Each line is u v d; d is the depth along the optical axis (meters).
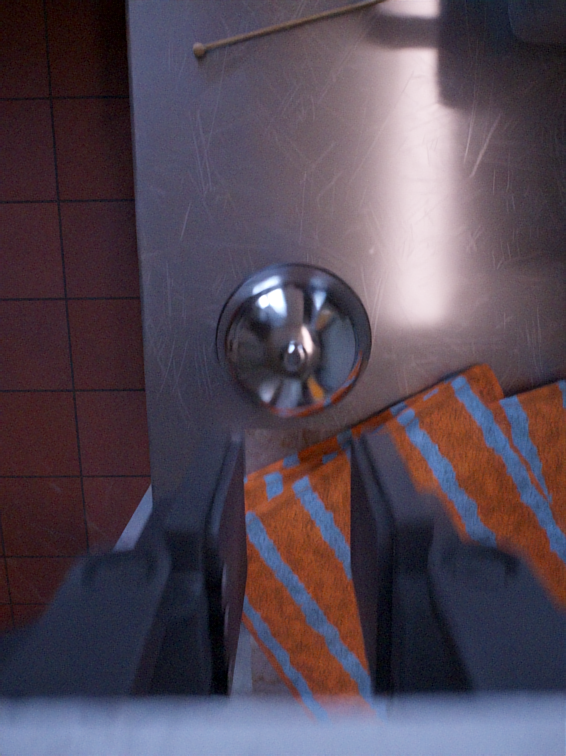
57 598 0.063
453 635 0.056
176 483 0.336
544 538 0.305
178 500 0.081
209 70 0.290
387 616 0.078
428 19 0.286
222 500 0.083
